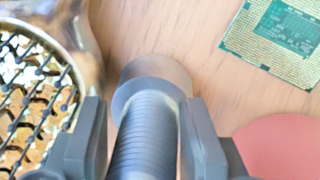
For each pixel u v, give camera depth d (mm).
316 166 123
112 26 160
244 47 146
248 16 143
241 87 155
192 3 150
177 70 151
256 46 145
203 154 92
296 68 144
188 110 118
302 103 152
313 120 148
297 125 144
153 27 156
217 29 151
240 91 156
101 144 111
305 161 126
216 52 154
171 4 152
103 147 116
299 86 146
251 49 146
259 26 143
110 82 167
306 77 144
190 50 156
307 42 141
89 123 109
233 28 145
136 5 155
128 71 153
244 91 156
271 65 146
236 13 148
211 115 161
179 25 154
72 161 92
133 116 127
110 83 167
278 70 146
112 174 105
